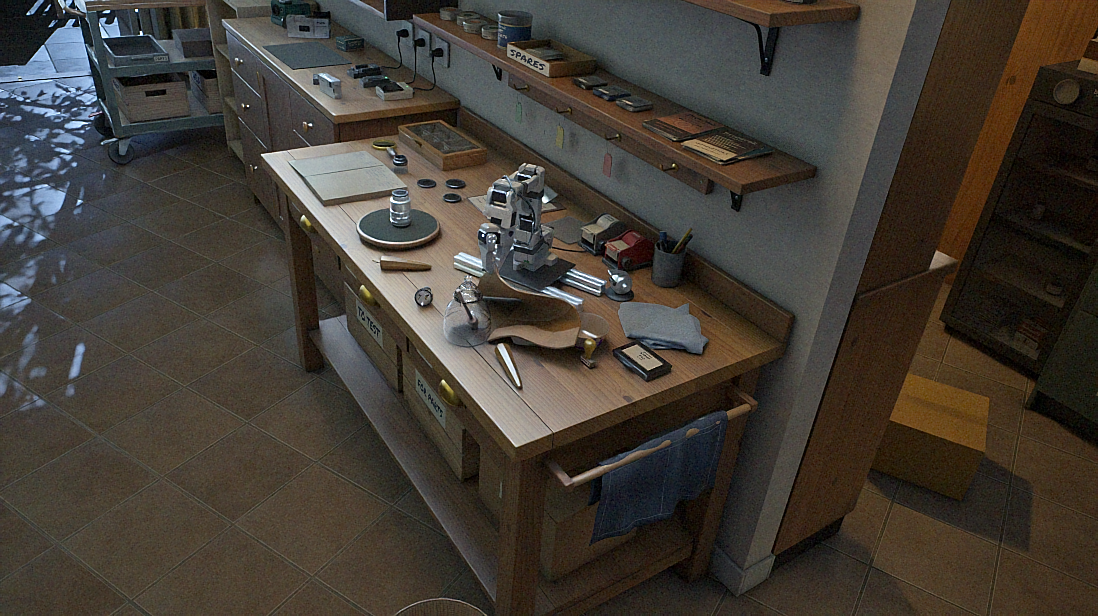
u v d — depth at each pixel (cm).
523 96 237.6
